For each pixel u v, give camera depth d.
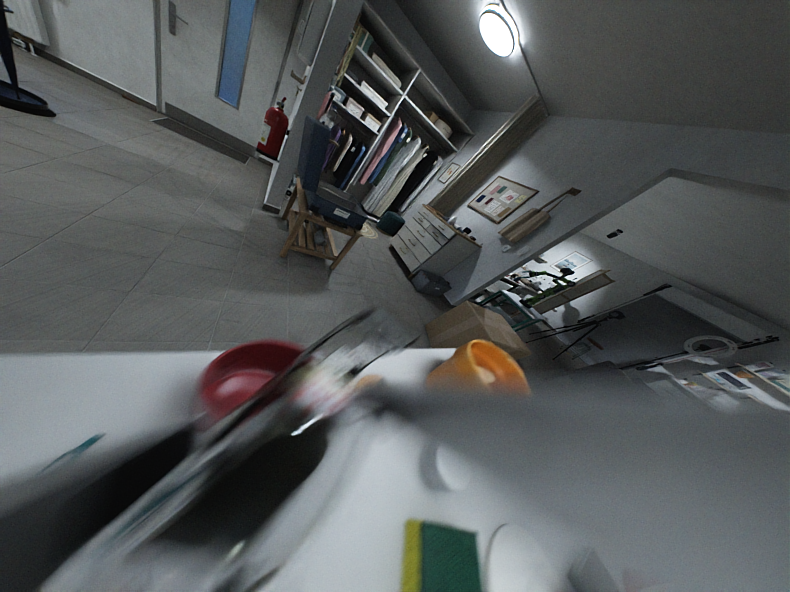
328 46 1.256
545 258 5.769
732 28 0.952
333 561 0.168
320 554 0.167
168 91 2.300
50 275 0.754
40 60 1.867
